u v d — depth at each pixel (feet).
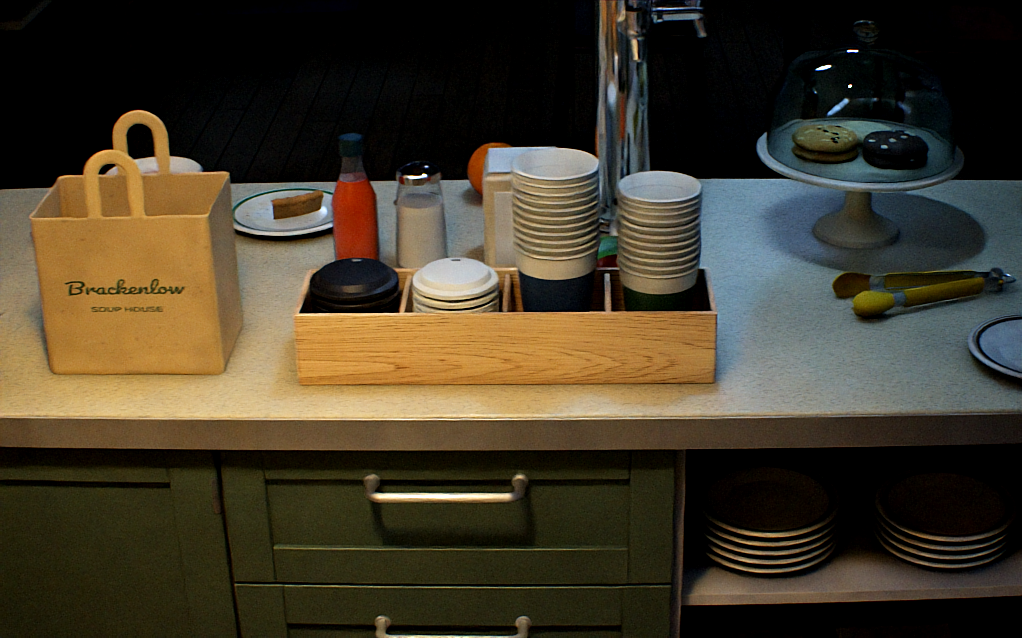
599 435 5.988
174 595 6.445
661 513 6.202
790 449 7.484
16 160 17.470
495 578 6.339
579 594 6.361
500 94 18.969
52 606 6.491
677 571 6.390
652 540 6.252
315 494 6.231
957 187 7.884
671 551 6.271
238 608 6.516
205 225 6.029
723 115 18.212
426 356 6.131
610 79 7.199
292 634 6.505
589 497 6.206
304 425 6.001
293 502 6.249
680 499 6.255
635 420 5.960
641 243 6.008
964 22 16.079
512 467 6.134
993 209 7.631
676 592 6.430
